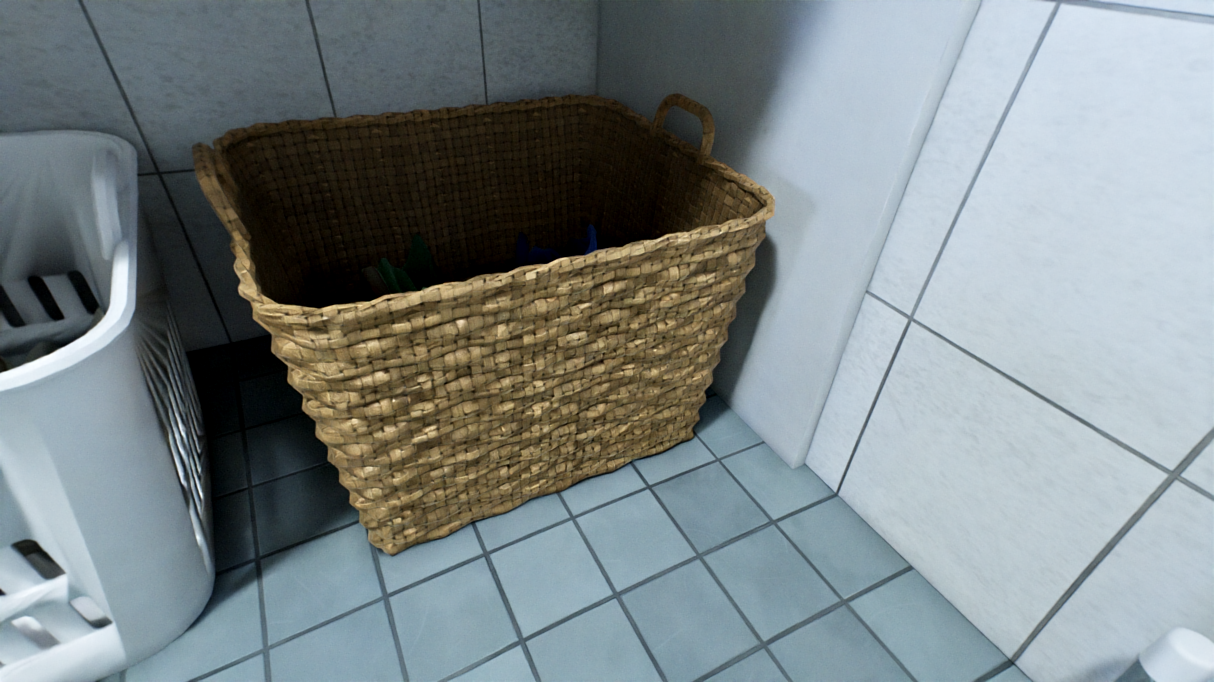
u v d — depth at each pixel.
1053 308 0.486
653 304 0.588
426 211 0.828
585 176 0.903
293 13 0.748
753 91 0.668
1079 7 0.432
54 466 0.420
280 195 0.743
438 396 0.536
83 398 0.410
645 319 0.594
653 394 0.683
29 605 0.481
